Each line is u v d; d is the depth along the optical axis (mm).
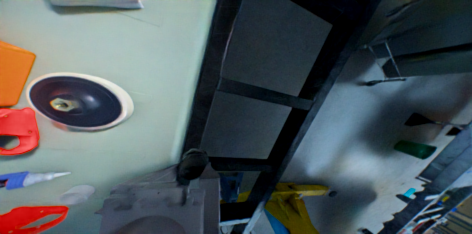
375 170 1858
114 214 88
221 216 578
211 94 329
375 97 1222
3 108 188
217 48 292
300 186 1350
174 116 257
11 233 207
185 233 88
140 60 208
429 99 1493
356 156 1559
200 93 321
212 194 116
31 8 159
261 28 724
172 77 229
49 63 182
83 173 254
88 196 258
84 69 194
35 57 175
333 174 1581
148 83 223
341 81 1032
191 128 351
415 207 1388
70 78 175
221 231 1288
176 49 215
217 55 298
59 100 164
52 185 248
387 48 767
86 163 248
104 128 233
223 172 1075
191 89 255
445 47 702
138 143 259
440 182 1289
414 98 1403
